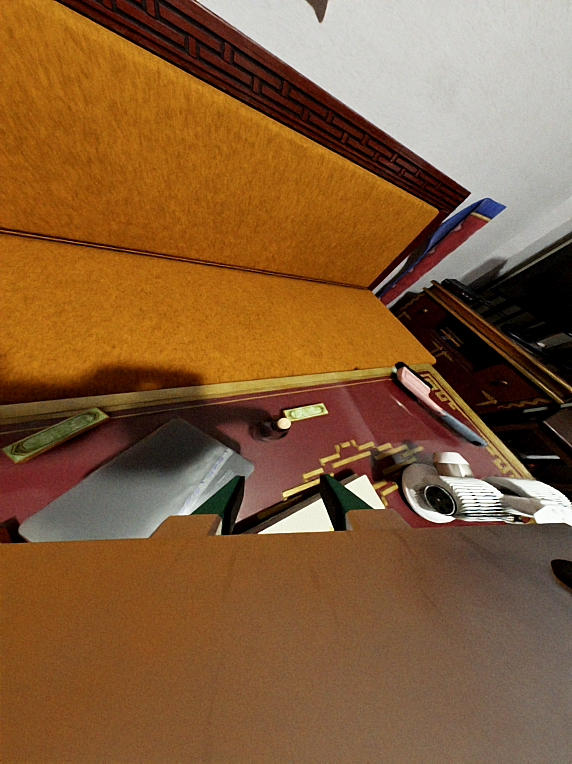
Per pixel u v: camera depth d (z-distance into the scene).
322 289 1.013
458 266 1.349
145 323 0.527
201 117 0.448
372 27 0.442
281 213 0.679
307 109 0.483
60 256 0.577
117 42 0.353
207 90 0.420
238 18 0.398
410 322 1.379
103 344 0.454
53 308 0.469
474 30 0.477
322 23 0.424
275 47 0.437
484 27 0.476
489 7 0.452
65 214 0.550
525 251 1.205
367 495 0.267
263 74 0.422
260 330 0.659
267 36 0.423
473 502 0.208
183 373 0.475
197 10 0.348
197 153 0.499
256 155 0.528
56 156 0.451
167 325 0.546
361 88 0.520
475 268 1.377
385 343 0.879
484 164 0.769
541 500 0.208
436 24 0.457
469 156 0.731
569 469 1.183
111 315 0.508
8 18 0.313
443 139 0.664
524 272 0.883
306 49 0.448
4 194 0.488
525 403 0.940
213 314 0.633
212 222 0.656
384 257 0.990
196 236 0.685
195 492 0.172
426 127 0.625
